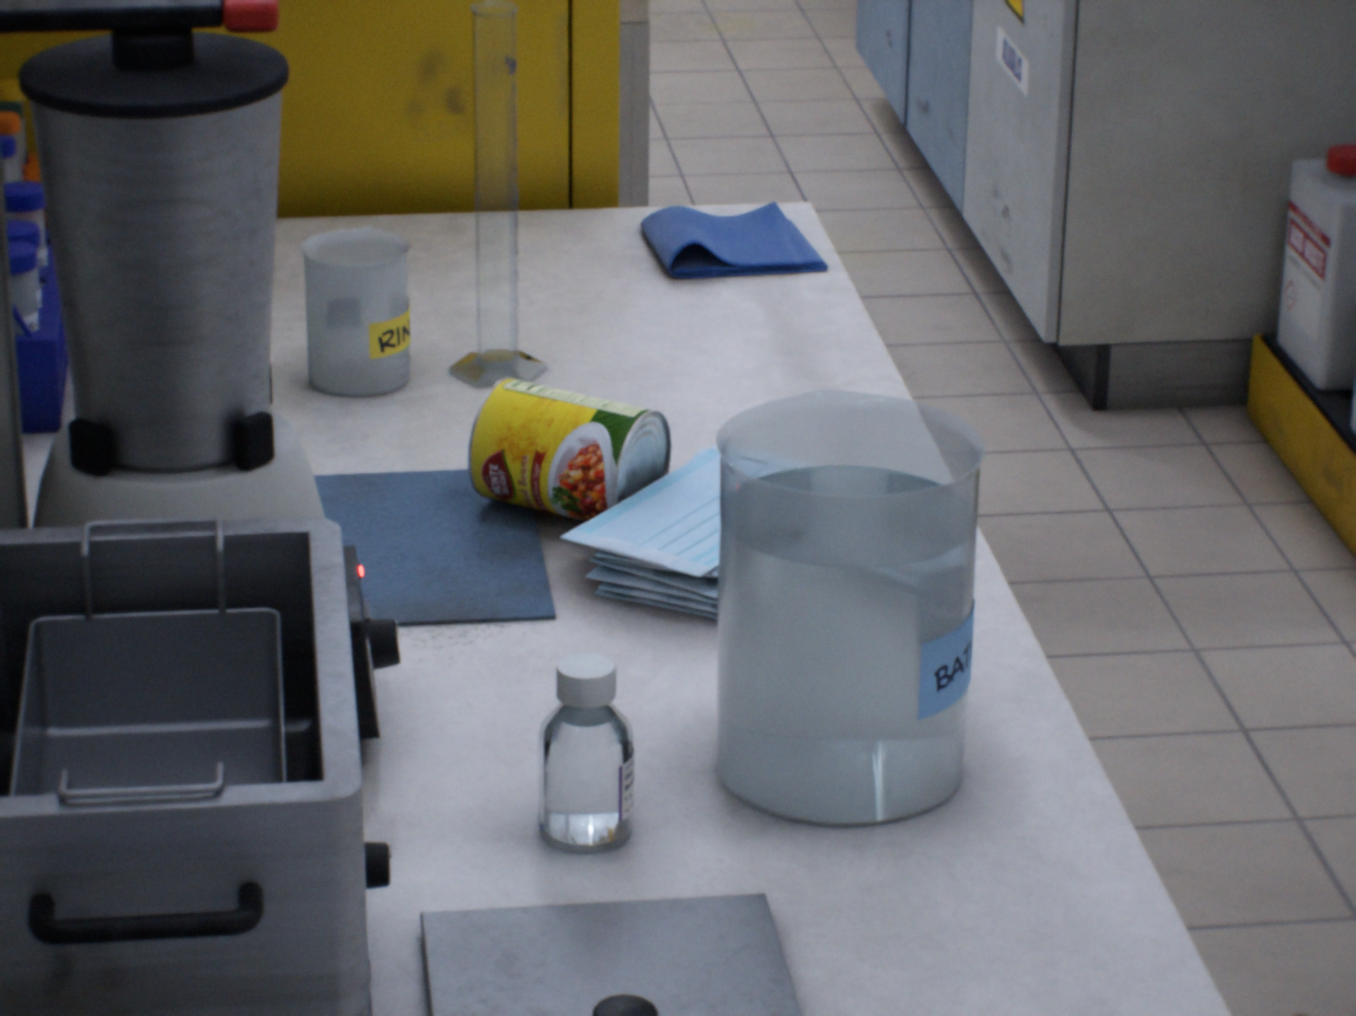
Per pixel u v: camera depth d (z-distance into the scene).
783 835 1.665
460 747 1.749
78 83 1.577
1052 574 4.105
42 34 2.491
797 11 6.541
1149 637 3.943
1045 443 4.496
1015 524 4.245
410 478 2.074
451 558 1.963
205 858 1.266
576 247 2.490
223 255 1.605
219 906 1.275
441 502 2.040
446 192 2.583
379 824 1.671
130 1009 1.289
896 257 5.193
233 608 1.504
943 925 1.586
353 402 2.197
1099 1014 1.515
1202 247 4.528
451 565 1.954
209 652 1.493
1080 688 3.817
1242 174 4.491
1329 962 3.268
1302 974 3.247
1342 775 3.627
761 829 1.671
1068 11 4.368
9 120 2.358
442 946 1.544
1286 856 3.461
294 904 1.279
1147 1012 1.517
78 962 1.277
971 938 1.575
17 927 1.267
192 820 1.258
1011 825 1.677
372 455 2.114
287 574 1.501
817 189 5.503
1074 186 4.467
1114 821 1.682
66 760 1.475
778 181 5.540
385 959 1.552
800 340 2.313
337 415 2.176
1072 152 4.447
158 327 1.610
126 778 1.460
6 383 1.651
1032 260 4.608
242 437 1.642
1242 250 4.537
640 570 1.913
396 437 2.142
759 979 1.521
